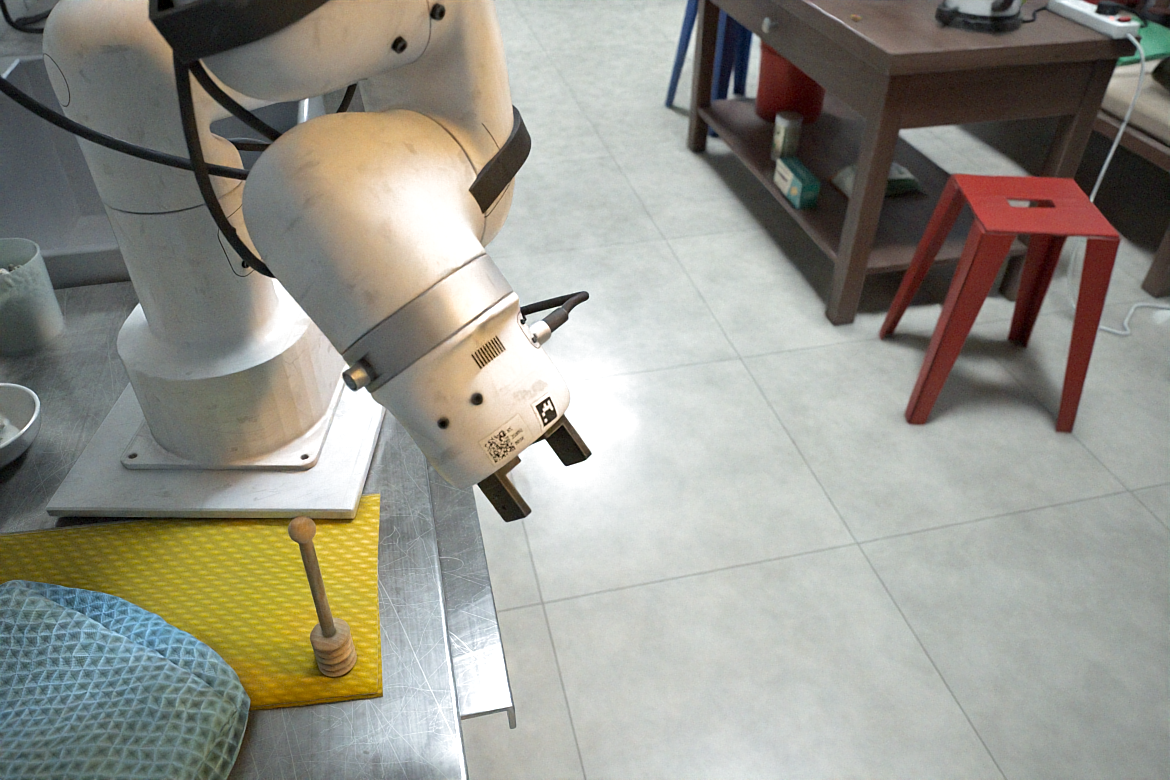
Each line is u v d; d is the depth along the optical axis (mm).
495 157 376
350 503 539
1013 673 1389
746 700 1351
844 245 2052
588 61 3759
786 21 2183
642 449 1805
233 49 292
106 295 748
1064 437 1839
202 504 537
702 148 3000
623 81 3561
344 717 437
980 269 1666
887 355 2068
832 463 1774
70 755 385
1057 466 1768
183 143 456
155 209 468
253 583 500
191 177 467
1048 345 2103
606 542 1605
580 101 3380
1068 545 1602
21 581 469
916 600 1503
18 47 1292
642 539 1611
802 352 2077
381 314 337
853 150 2625
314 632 443
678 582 1533
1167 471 1757
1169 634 1447
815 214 2293
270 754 422
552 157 2962
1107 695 1358
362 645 468
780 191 2401
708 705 1344
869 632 1451
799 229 2563
